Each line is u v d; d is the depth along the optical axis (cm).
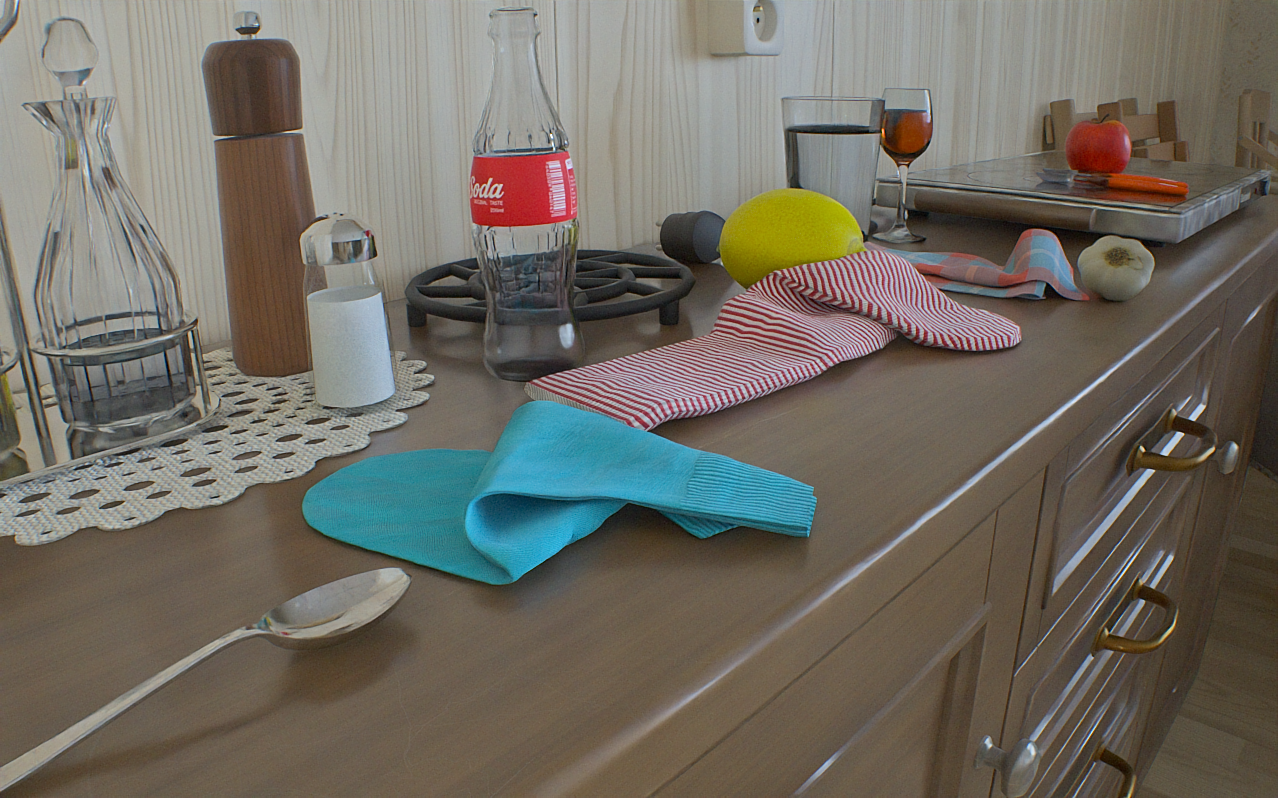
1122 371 48.6
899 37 109.4
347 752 20.6
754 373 43.5
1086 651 70.8
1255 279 95.5
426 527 30.7
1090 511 60.9
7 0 32.4
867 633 35.0
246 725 21.4
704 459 33.1
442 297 57.3
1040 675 57.7
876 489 33.7
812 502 31.6
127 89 48.7
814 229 55.4
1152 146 156.2
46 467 34.0
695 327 54.7
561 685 23.2
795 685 31.5
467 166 67.5
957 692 46.2
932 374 46.1
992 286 63.1
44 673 23.1
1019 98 140.6
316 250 38.6
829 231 55.5
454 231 68.0
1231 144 253.7
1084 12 155.8
